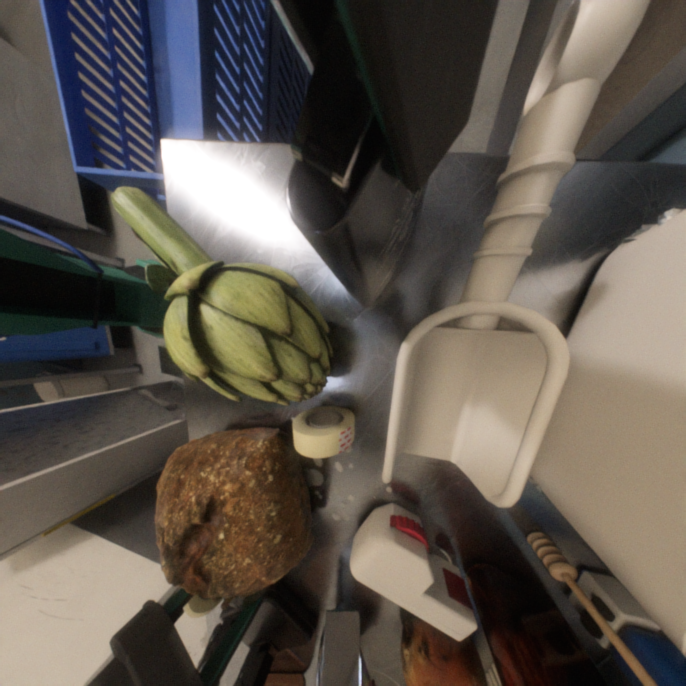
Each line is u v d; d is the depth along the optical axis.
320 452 0.114
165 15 0.415
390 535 0.148
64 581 0.704
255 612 0.195
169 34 0.422
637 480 0.071
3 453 0.636
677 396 0.066
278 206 0.133
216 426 0.200
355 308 0.140
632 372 0.079
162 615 0.145
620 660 0.126
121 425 0.894
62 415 0.813
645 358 0.076
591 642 0.174
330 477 0.186
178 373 1.316
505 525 0.161
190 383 0.192
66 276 0.282
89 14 0.356
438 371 0.137
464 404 0.138
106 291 0.330
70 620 0.627
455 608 0.148
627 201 0.099
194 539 0.123
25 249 0.224
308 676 0.299
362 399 0.158
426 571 0.140
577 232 0.105
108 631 0.621
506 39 0.637
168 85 0.448
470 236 0.116
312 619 0.247
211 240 0.149
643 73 0.598
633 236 0.095
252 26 0.355
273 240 0.140
